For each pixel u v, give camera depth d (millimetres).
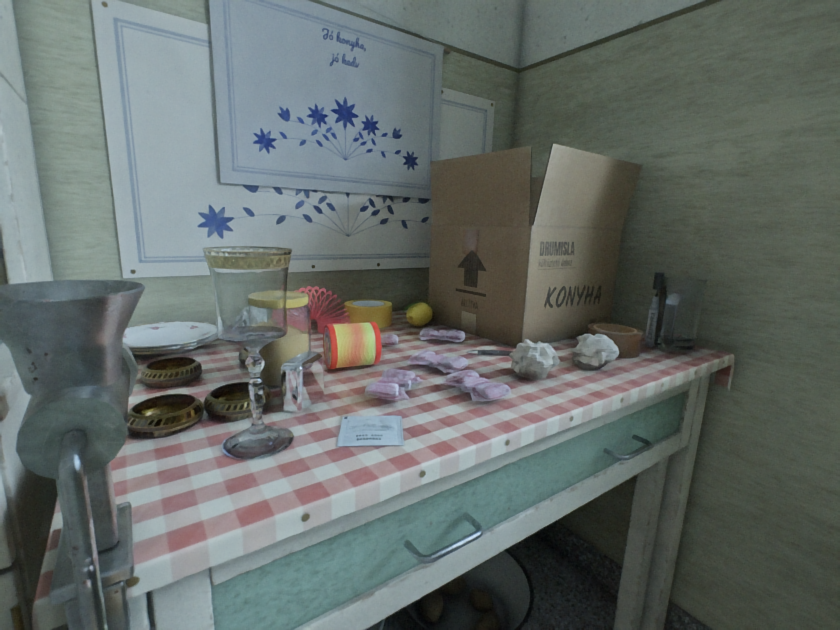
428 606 1105
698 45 922
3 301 236
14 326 246
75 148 769
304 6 930
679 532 995
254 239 970
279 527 357
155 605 343
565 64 1191
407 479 430
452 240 989
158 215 857
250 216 956
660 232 1023
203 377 657
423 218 1223
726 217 909
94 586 253
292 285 1045
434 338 929
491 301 910
